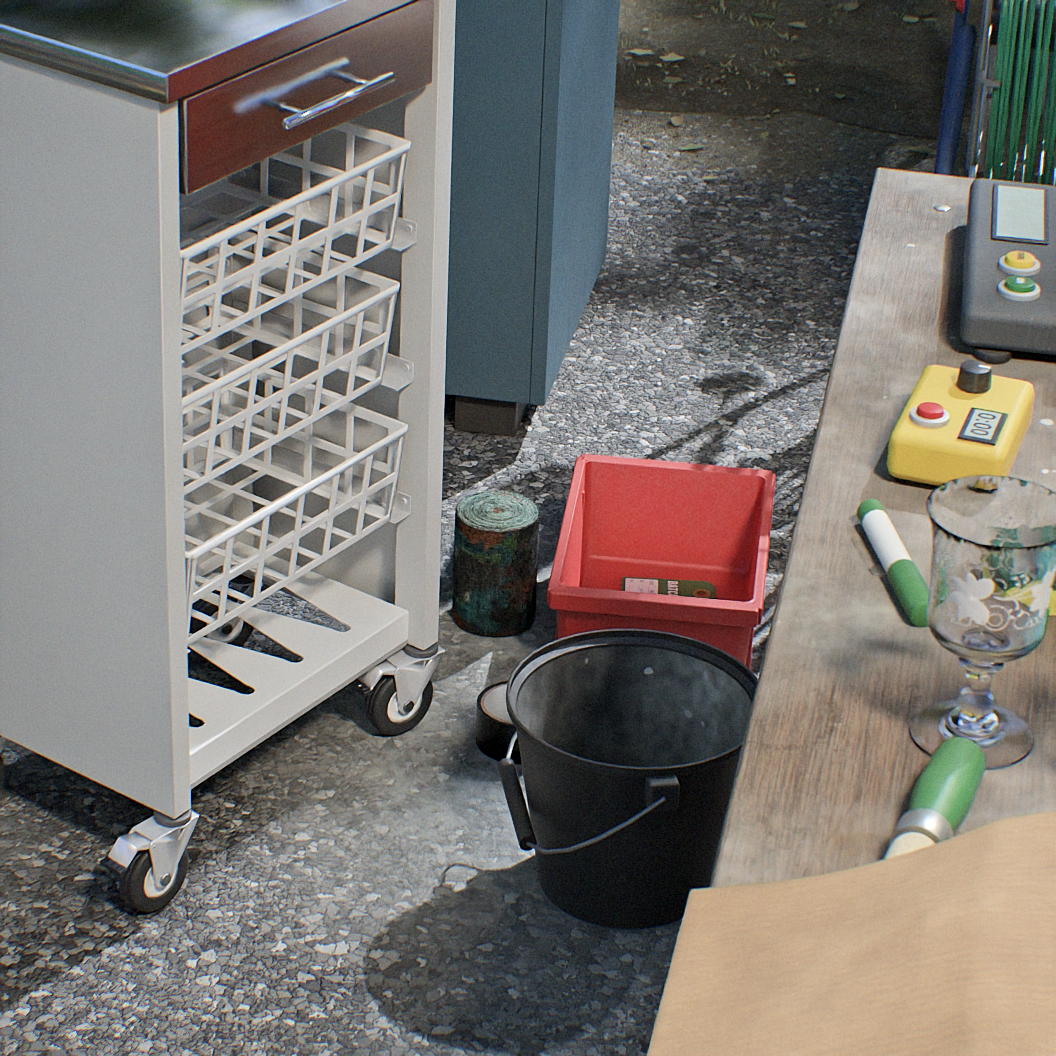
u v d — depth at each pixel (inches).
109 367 110.02
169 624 113.53
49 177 108.10
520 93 145.57
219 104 106.26
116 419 110.87
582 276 161.08
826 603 75.16
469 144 147.31
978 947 58.10
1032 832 61.36
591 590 132.20
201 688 123.00
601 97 159.91
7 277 111.45
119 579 114.18
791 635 73.77
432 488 125.83
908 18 212.18
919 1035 56.64
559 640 121.65
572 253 156.36
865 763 69.00
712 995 60.77
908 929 59.53
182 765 117.05
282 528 133.00
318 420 129.17
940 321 89.63
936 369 83.22
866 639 73.74
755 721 70.37
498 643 137.81
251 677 123.88
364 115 121.15
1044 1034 55.50
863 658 72.97
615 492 143.06
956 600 67.17
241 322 113.49
